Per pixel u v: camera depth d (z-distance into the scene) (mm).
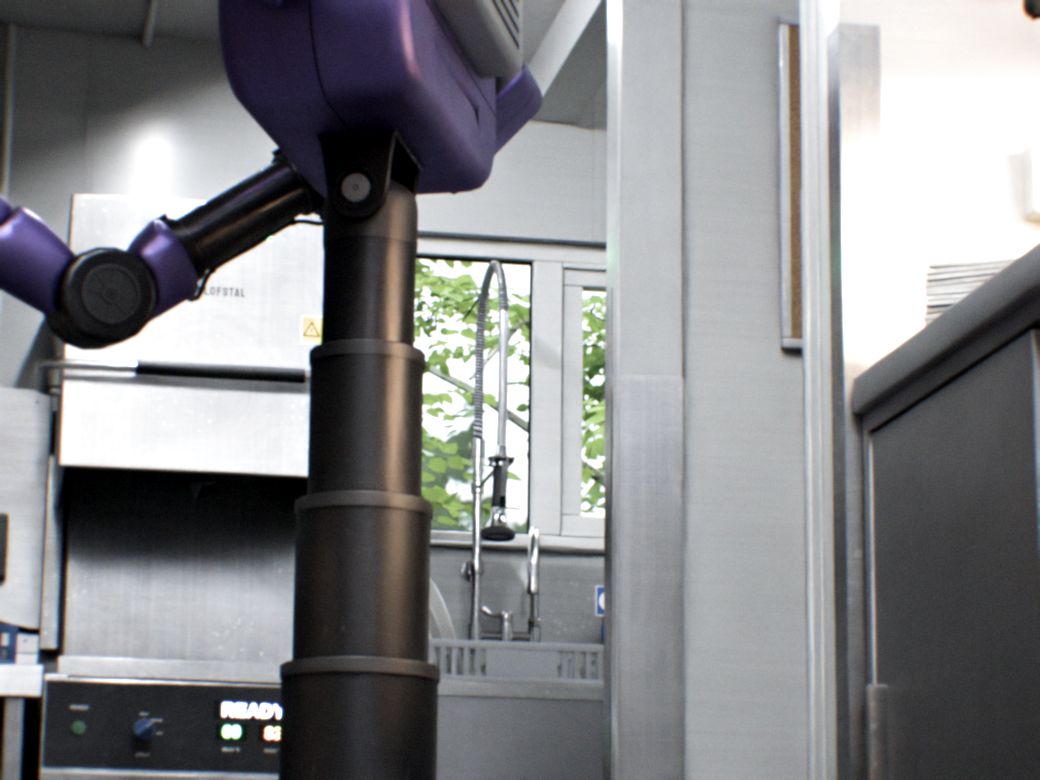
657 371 4021
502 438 6054
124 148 6426
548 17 6340
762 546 4038
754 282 4123
